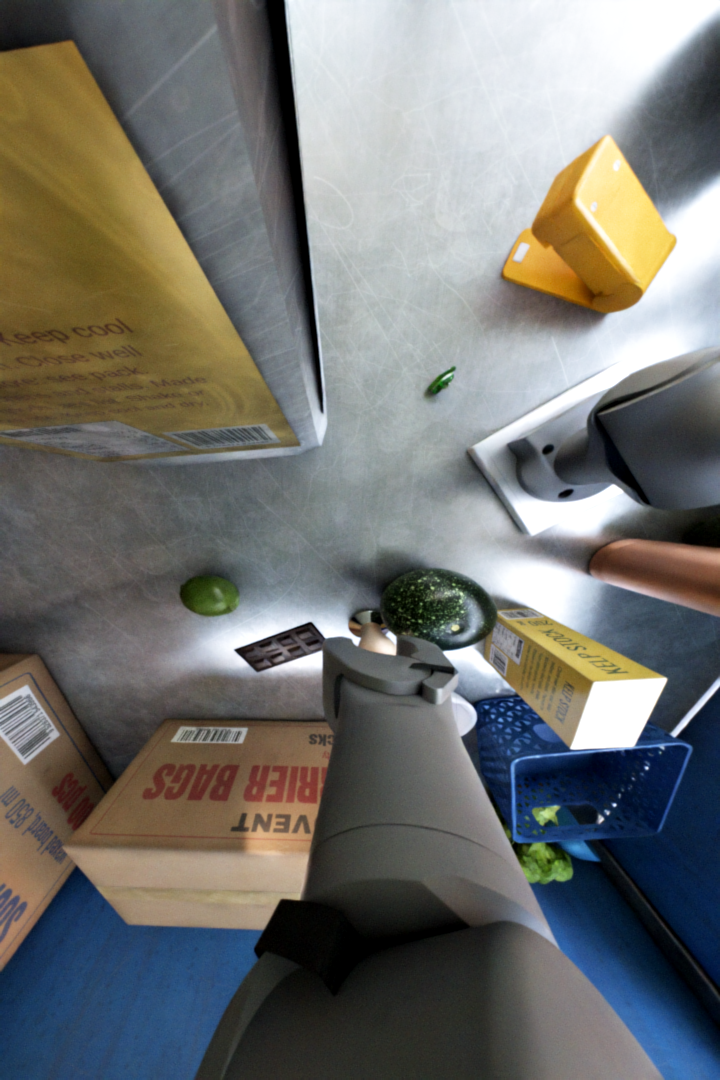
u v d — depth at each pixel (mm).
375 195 220
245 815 339
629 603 371
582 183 173
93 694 473
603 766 483
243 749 430
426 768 102
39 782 435
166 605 391
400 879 67
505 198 219
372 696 157
